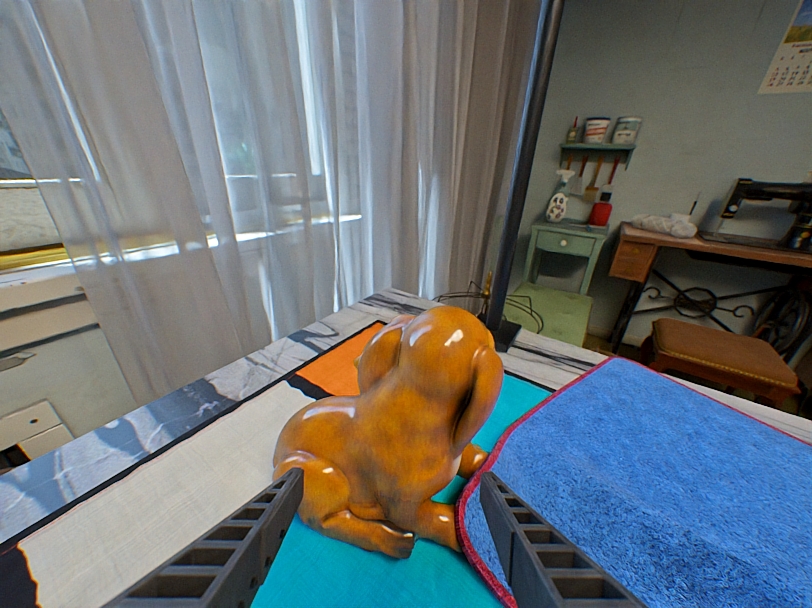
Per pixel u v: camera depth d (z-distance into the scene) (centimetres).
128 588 6.4
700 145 144.9
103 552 16.3
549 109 171.4
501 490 11.3
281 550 16.7
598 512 18.3
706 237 137.1
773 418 27.6
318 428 17.1
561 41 158.1
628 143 149.8
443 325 13.6
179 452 21.8
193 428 23.7
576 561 8.0
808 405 150.0
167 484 19.7
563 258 196.2
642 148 156.4
